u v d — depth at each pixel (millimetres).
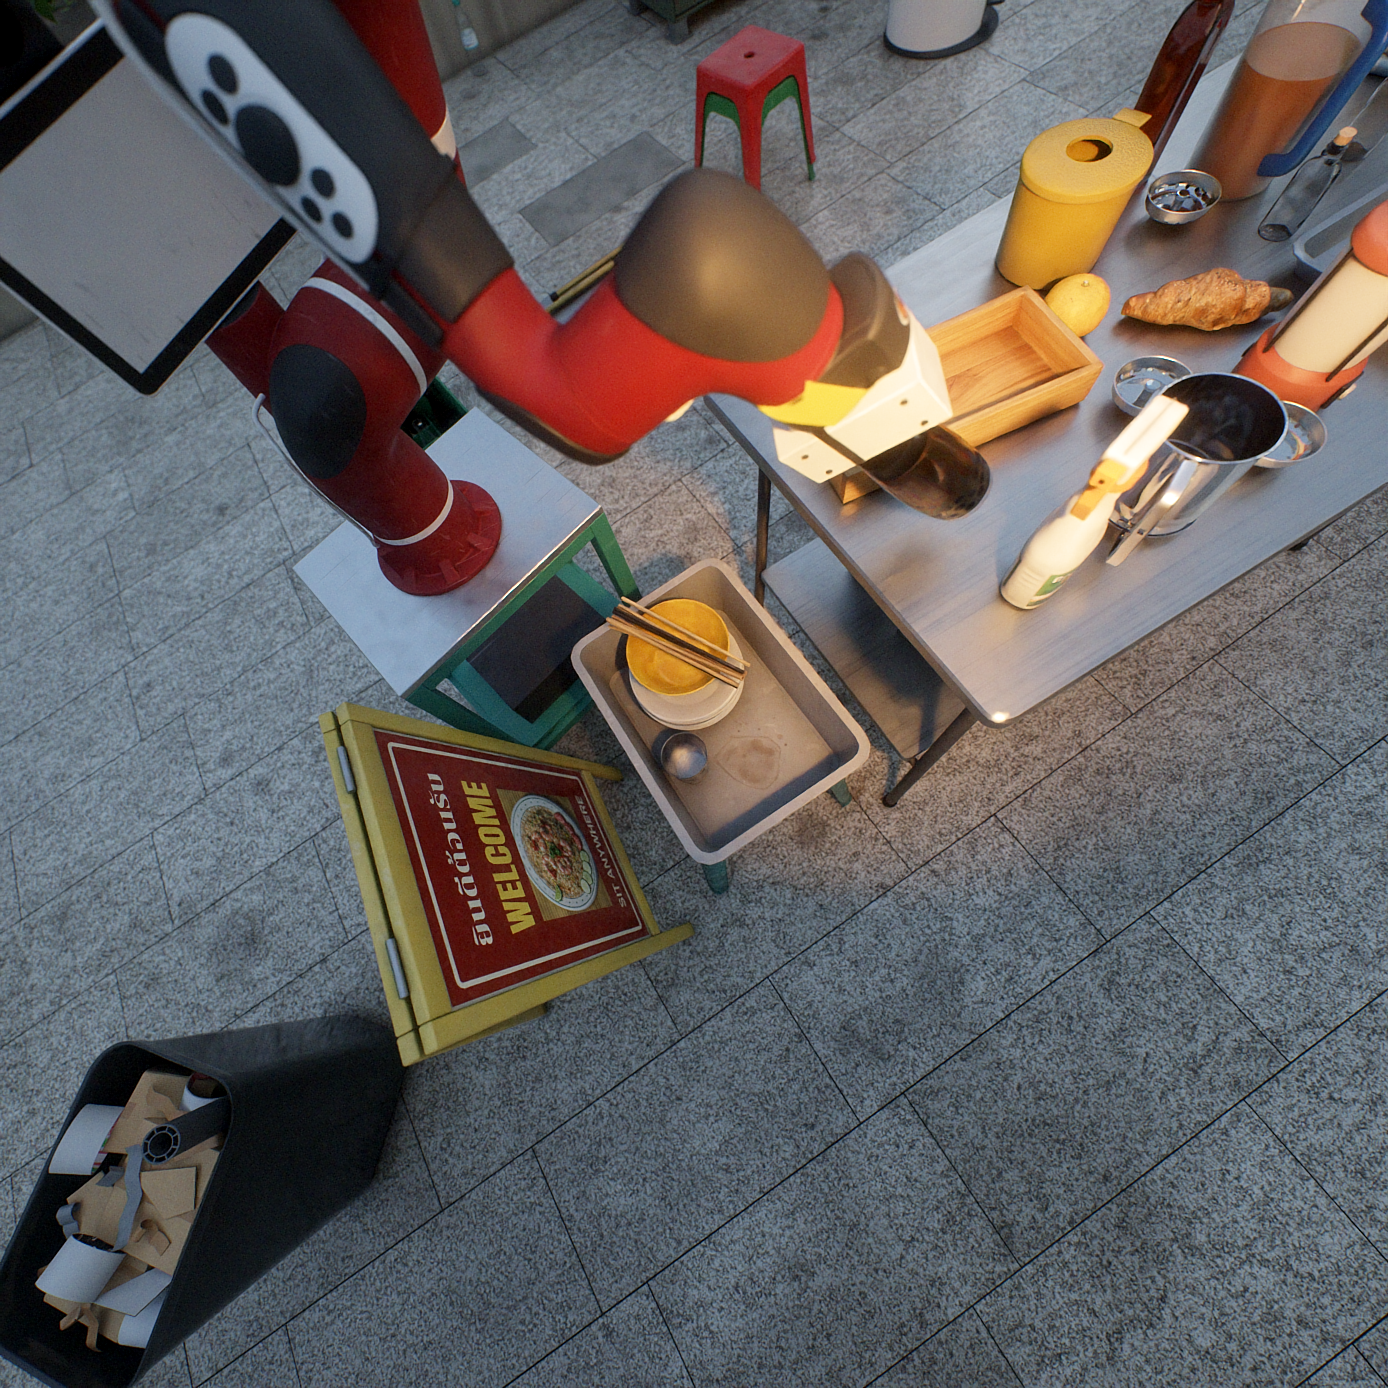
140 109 453
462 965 671
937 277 795
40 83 407
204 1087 944
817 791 773
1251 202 743
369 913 637
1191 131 800
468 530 882
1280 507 608
